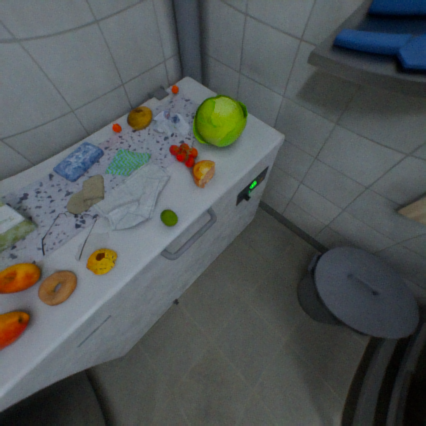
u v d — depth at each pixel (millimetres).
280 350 1329
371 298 1042
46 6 802
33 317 644
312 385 1267
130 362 1314
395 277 1099
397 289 1071
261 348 1334
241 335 1364
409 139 806
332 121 925
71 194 823
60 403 1020
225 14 971
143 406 1237
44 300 642
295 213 1495
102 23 892
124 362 1315
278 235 1657
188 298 1462
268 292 1474
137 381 1277
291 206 1476
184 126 947
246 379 1271
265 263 1562
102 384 1282
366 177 981
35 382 693
